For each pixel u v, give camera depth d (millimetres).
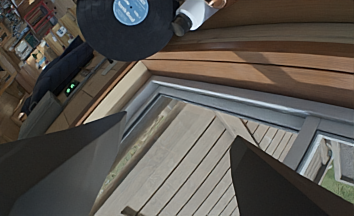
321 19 409
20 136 1089
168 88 906
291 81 422
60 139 55
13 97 7298
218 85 649
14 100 7005
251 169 85
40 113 1147
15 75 4594
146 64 932
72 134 61
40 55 4153
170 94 866
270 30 520
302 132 399
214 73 619
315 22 432
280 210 63
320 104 396
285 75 422
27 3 4417
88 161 61
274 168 72
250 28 584
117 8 574
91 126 72
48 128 1183
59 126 1049
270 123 508
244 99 554
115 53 602
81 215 64
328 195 55
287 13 469
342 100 347
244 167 91
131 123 898
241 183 90
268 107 527
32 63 4288
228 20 637
